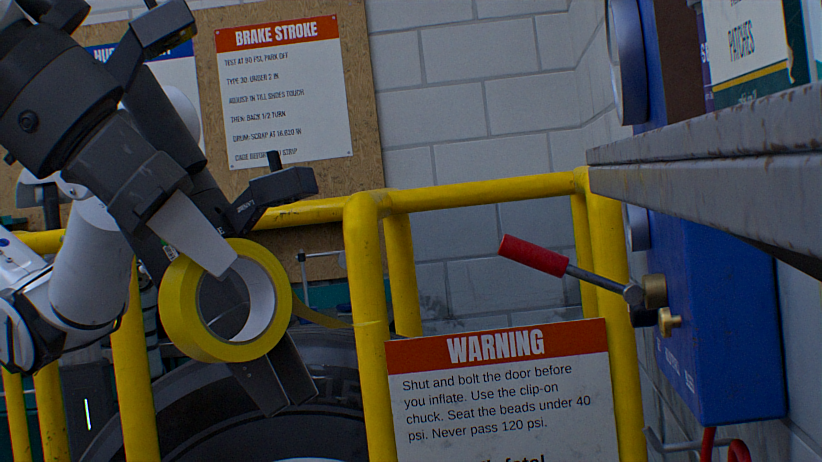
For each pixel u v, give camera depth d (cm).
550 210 522.9
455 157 524.5
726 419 145.6
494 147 523.5
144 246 119.2
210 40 526.6
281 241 527.2
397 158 525.9
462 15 522.7
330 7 523.4
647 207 61.2
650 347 318.8
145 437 240.9
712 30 64.6
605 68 361.9
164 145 117.7
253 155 526.6
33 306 136.3
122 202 96.8
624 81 160.8
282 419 268.4
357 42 523.2
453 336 236.2
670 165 50.2
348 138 524.2
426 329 527.2
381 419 237.9
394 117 525.5
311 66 524.2
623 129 326.2
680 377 162.0
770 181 30.3
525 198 272.8
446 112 524.3
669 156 49.9
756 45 55.6
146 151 98.7
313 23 523.7
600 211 234.8
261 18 525.1
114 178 98.2
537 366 235.4
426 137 525.0
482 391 236.1
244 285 119.3
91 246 128.4
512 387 235.8
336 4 523.2
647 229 180.1
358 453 269.0
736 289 145.2
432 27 523.7
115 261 130.2
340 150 524.5
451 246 525.6
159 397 271.4
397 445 237.3
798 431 142.9
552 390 235.4
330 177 525.3
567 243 522.9
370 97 523.5
